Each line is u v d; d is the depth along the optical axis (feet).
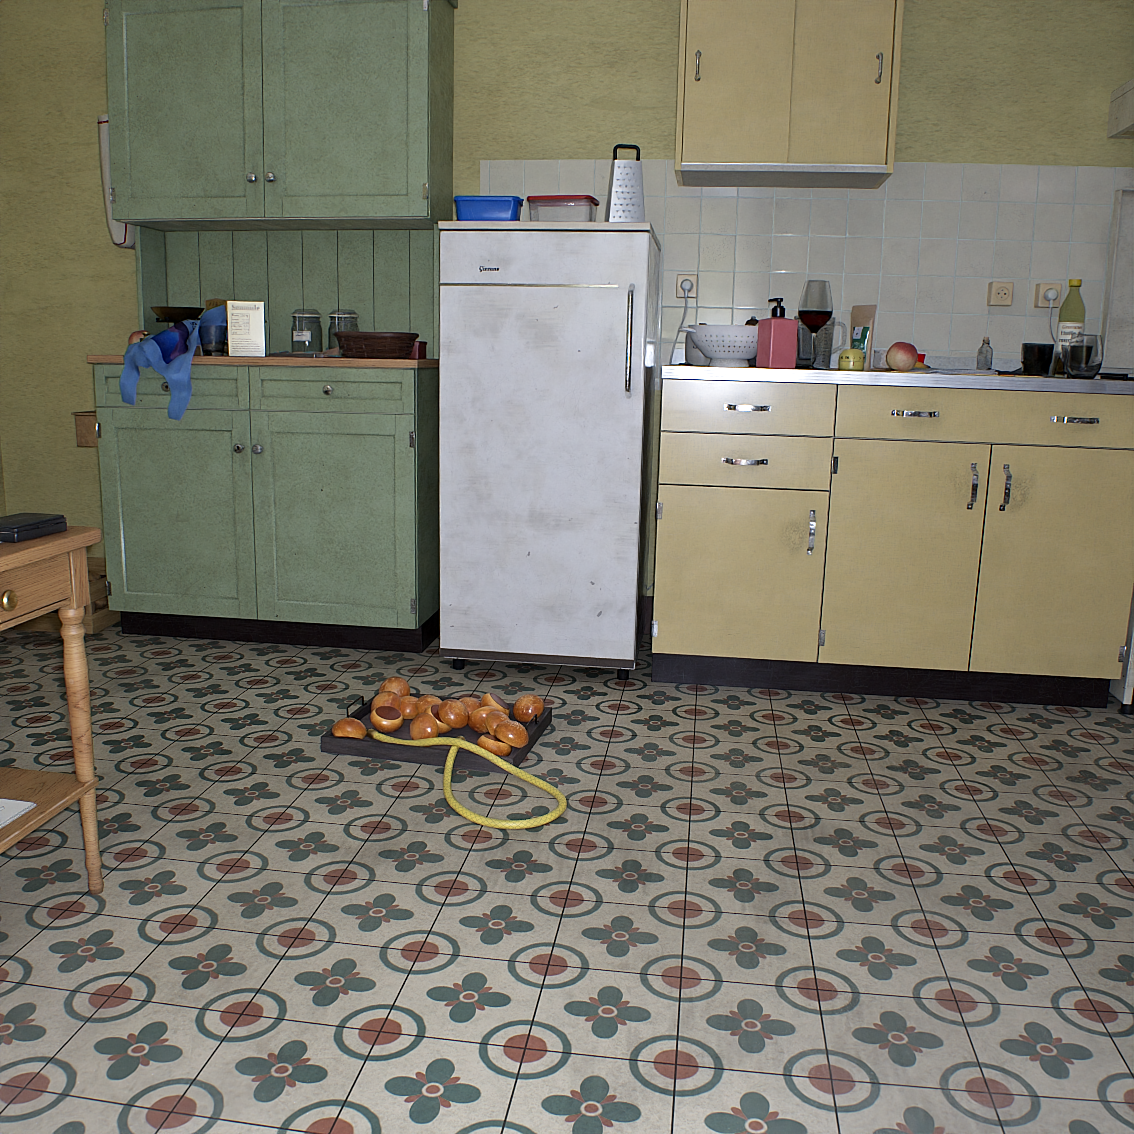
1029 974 5.056
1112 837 6.571
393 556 10.015
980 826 6.721
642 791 7.192
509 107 10.394
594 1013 4.718
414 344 10.072
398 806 6.858
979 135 9.841
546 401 8.999
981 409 8.550
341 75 9.621
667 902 5.717
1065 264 9.967
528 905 5.654
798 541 8.979
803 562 9.009
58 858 5.995
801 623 9.118
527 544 9.277
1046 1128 3.993
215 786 7.083
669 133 10.236
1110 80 9.576
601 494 9.095
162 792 6.957
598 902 5.703
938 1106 4.125
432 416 10.313
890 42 9.034
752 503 8.969
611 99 10.245
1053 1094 4.190
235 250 11.027
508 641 9.483
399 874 5.956
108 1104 4.017
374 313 10.959
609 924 5.480
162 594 10.427
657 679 9.623
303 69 9.657
